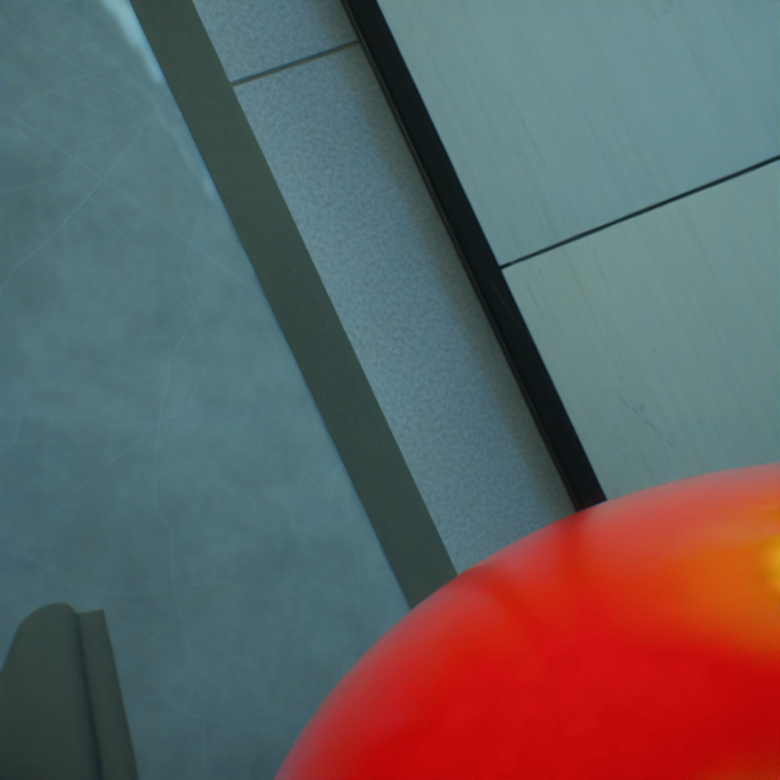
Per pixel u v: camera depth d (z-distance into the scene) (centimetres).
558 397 154.3
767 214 124.4
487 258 154.7
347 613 18.7
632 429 140.4
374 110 155.0
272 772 17.3
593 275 137.8
